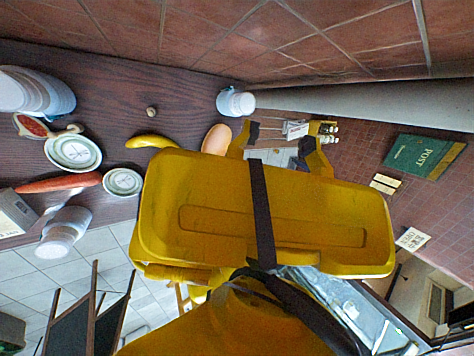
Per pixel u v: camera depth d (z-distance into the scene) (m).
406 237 1.076
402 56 0.150
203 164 0.090
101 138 0.306
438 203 0.978
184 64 0.296
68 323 0.914
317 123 1.171
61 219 0.286
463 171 0.854
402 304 2.095
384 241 0.095
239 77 0.381
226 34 0.160
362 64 0.191
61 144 0.267
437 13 0.087
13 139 0.232
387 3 0.088
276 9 0.111
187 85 0.349
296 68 0.253
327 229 0.096
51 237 0.256
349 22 0.113
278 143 1.178
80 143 0.284
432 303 1.738
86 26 0.153
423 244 1.081
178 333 0.056
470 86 0.130
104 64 0.254
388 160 1.114
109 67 0.259
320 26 0.125
